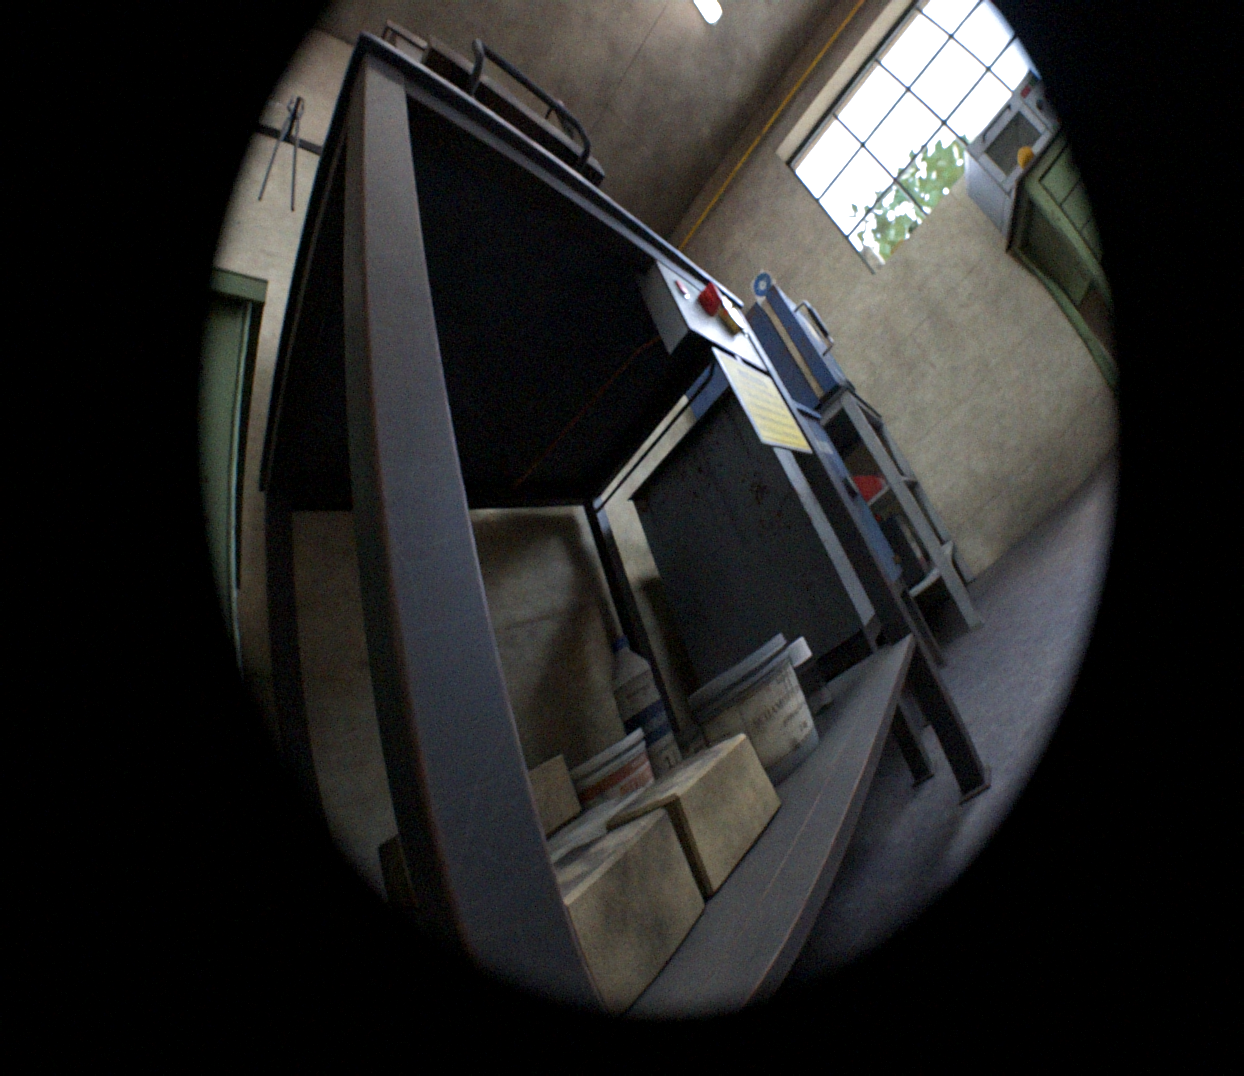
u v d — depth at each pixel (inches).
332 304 18.30
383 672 5.55
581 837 13.78
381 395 7.02
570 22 75.61
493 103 19.53
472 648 6.01
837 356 91.90
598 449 40.01
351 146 11.15
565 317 26.58
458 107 15.79
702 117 104.08
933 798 23.57
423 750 4.83
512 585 34.80
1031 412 67.55
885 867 20.69
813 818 11.22
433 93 14.93
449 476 7.26
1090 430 60.51
